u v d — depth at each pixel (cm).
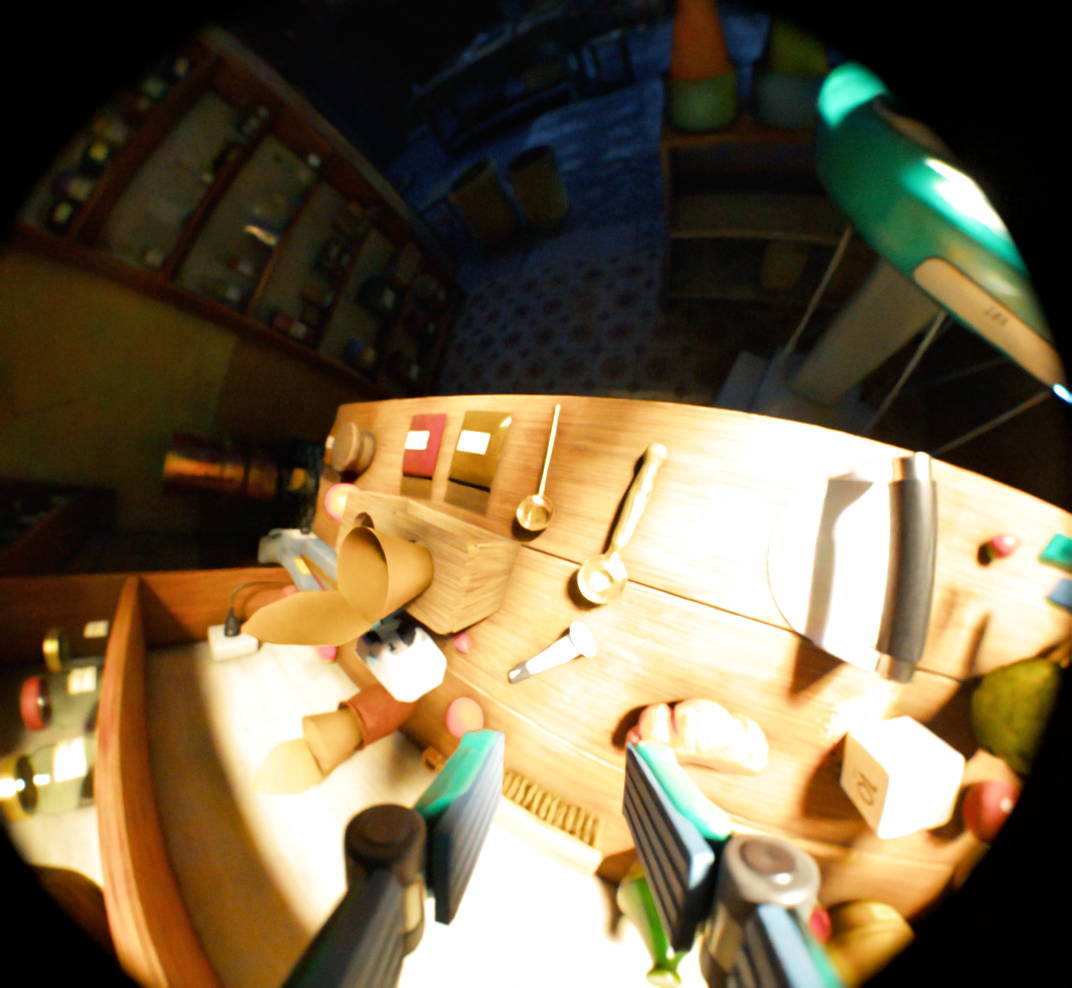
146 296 44.4
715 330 81.9
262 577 48.1
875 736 9.7
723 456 20.0
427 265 127.9
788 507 16.9
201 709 26.5
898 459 8.9
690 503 21.3
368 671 43.5
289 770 21.9
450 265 152.6
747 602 18.3
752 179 47.7
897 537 8.9
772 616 17.1
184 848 10.8
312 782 22.1
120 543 52.2
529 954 11.9
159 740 18.8
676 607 21.3
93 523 47.7
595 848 17.8
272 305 81.6
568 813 23.1
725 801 16.3
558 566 27.3
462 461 32.6
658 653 21.7
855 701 12.2
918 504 7.7
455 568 21.1
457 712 28.7
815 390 48.5
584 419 26.8
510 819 21.2
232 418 84.8
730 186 54.4
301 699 37.4
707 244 73.3
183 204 38.5
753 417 18.7
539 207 109.8
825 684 13.9
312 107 47.8
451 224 158.9
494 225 126.3
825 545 15.1
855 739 10.8
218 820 15.2
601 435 25.8
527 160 88.2
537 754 26.6
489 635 31.0
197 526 82.0
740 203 45.9
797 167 28.9
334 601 18.8
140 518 62.7
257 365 86.6
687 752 15.0
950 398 30.5
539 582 28.3
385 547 17.5
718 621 19.4
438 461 37.2
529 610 28.6
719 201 49.3
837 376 40.1
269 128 40.2
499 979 9.5
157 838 8.7
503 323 134.9
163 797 13.6
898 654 7.8
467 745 6.3
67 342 28.9
